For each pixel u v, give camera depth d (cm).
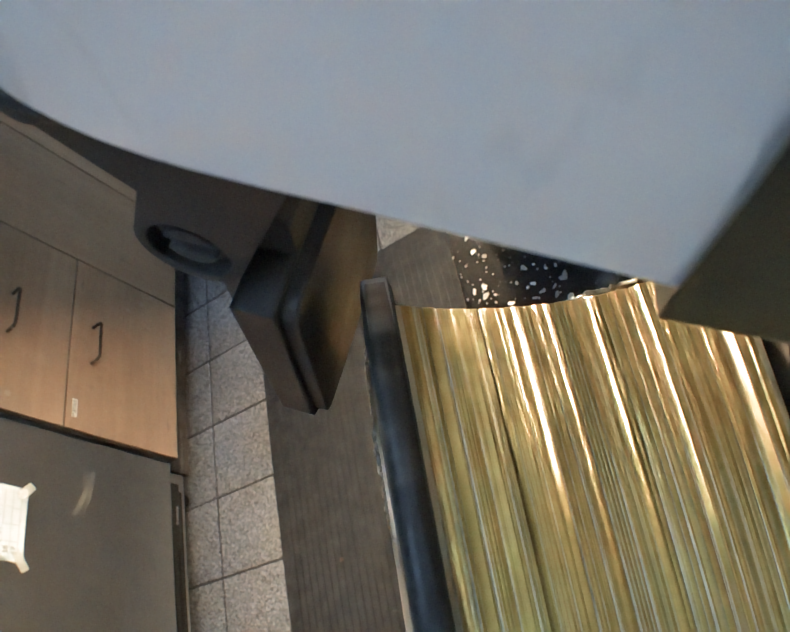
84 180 173.7
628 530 7.0
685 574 6.8
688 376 7.8
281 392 9.5
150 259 183.9
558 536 7.0
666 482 7.2
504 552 7.0
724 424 7.5
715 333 8.0
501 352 8.0
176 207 5.7
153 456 156.3
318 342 8.4
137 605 131.5
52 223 157.1
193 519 163.9
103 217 174.2
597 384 7.8
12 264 141.3
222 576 151.7
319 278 7.6
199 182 5.2
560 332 8.1
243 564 149.1
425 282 148.0
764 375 7.7
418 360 8.0
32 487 123.1
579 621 6.7
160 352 171.3
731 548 6.9
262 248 7.2
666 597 6.7
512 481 7.3
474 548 7.0
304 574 138.0
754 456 7.3
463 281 45.0
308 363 8.3
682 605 6.6
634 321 8.1
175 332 191.1
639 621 6.6
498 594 6.8
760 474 7.2
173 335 178.6
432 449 7.5
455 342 8.1
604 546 7.0
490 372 7.9
